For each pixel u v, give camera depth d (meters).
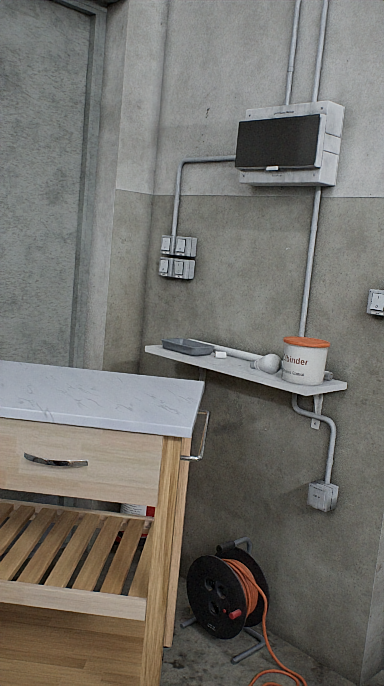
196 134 2.235
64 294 2.396
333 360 1.873
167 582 1.372
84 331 2.444
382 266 1.751
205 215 2.220
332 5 1.832
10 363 1.758
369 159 1.767
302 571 1.979
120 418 1.317
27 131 2.186
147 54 2.286
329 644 1.918
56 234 2.331
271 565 2.066
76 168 2.343
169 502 1.347
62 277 2.378
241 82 2.082
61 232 2.344
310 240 1.891
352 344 1.826
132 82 2.262
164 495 1.346
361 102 1.778
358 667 1.849
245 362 2.016
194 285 2.270
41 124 2.218
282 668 1.892
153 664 1.400
